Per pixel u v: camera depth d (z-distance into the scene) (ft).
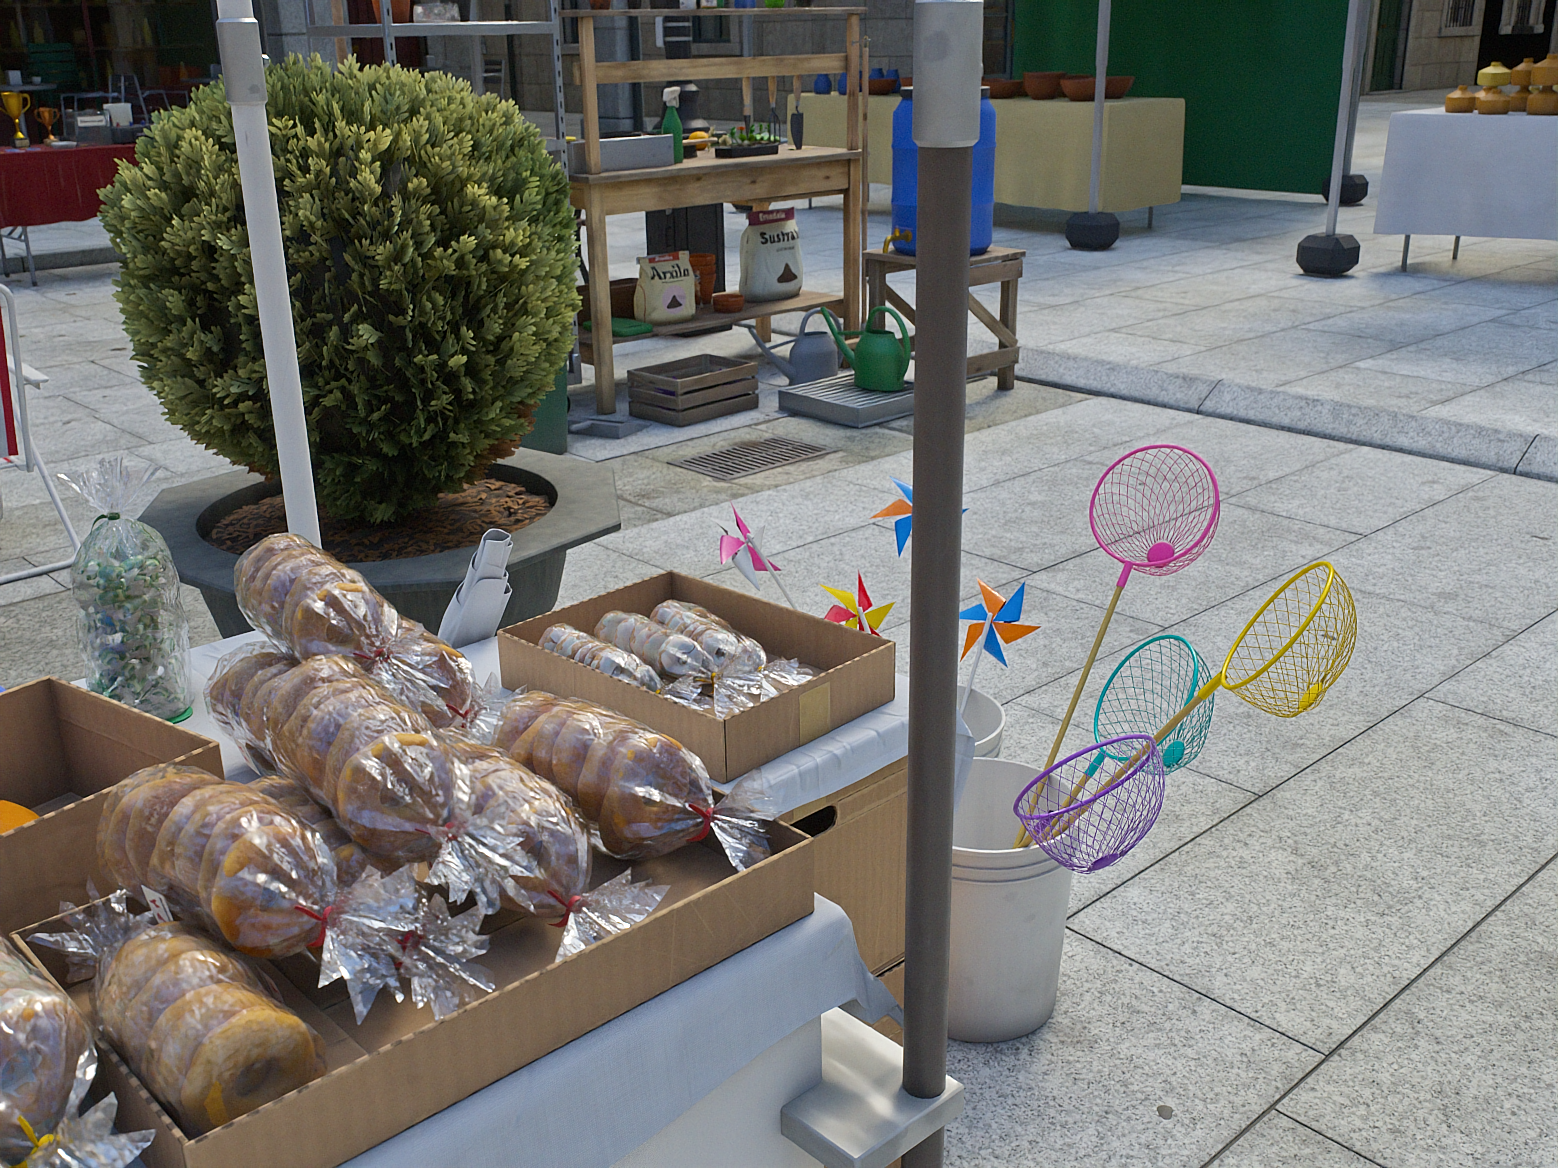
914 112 2.811
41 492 15.681
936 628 3.138
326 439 8.940
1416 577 12.679
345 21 42.242
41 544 14.074
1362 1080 6.708
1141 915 7.971
